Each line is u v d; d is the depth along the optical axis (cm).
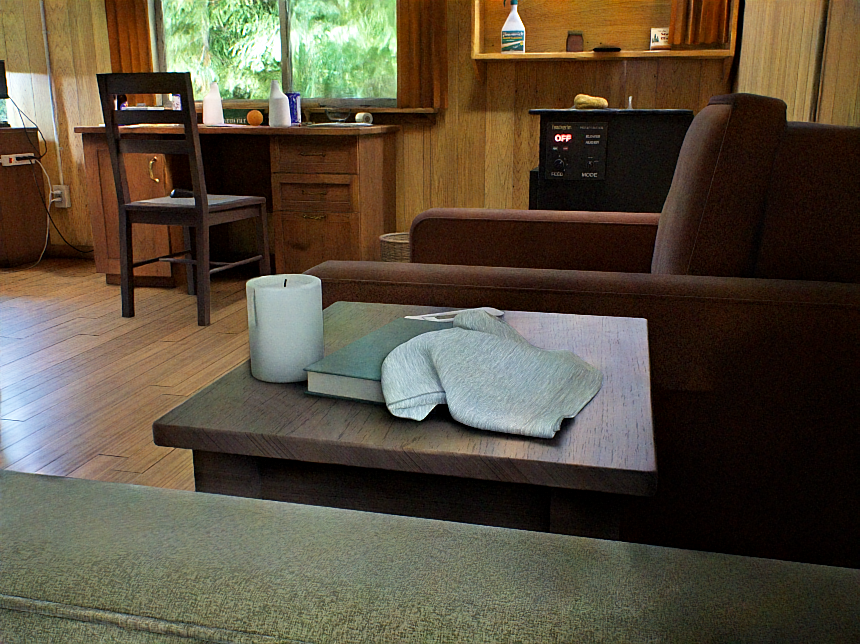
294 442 64.0
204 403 71.3
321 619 39.1
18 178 435.1
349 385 71.8
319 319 77.4
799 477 108.6
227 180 422.5
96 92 436.4
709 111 131.3
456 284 115.4
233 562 42.7
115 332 312.3
